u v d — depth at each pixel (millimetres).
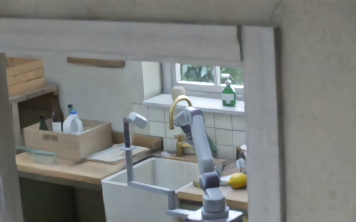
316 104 1621
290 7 1604
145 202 4615
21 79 5368
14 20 1965
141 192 4613
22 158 5209
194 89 5229
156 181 5114
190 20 1731
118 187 4693
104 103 5387
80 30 1863
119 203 4718
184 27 1717
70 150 5109
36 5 1946
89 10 1865
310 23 1589
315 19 1582
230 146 4942
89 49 1874
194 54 1729
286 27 1618
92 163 5033
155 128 5203
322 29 1579
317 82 1609
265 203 1715
